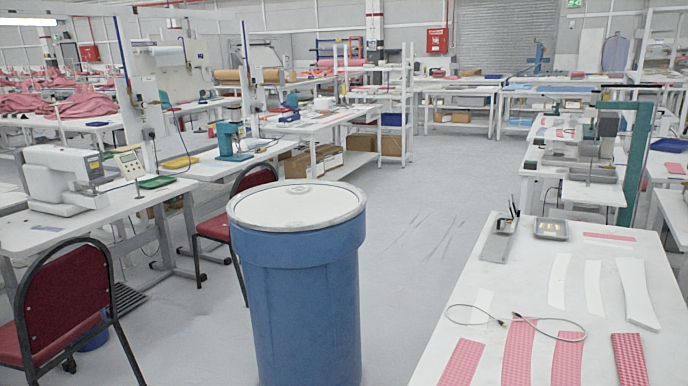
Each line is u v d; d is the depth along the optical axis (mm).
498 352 1225
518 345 1247
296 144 4111
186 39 7213
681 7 3472
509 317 1375
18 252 2074
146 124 3210
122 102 3016
